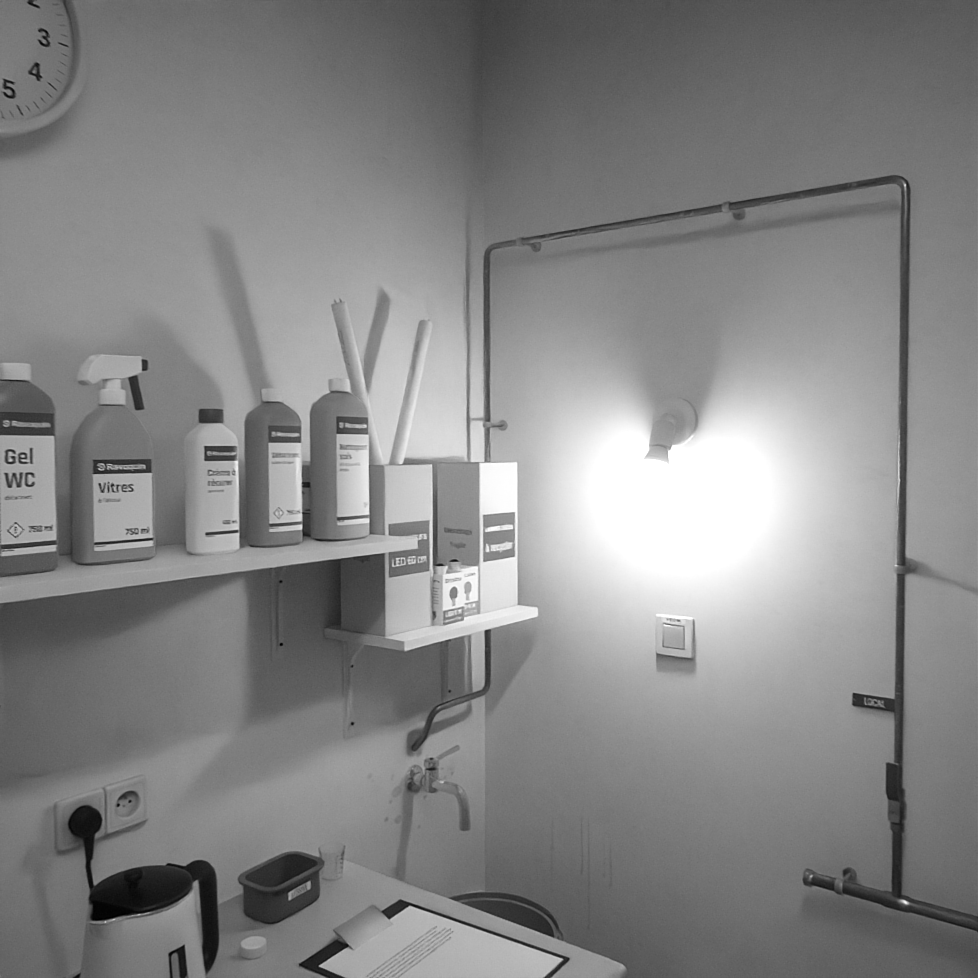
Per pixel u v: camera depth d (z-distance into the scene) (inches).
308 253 64.77
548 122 76.48
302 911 58.65
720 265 67.93
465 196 78.81
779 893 66.74
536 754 79.20
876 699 62.16
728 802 68.87
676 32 69.43
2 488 41.82
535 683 79.03
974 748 58.80
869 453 62.07
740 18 66.45
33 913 49.97
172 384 56.23
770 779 66.88
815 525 64.37
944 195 58.84
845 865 63.87
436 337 76.10
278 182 62.51
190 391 57.26
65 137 50.56
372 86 69.54
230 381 59.66
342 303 60.59
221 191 58.82
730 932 69.10
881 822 62.35
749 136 66.32
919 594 60.47
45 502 43.41
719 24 67.40
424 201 74.56
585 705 76.10
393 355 71.98
